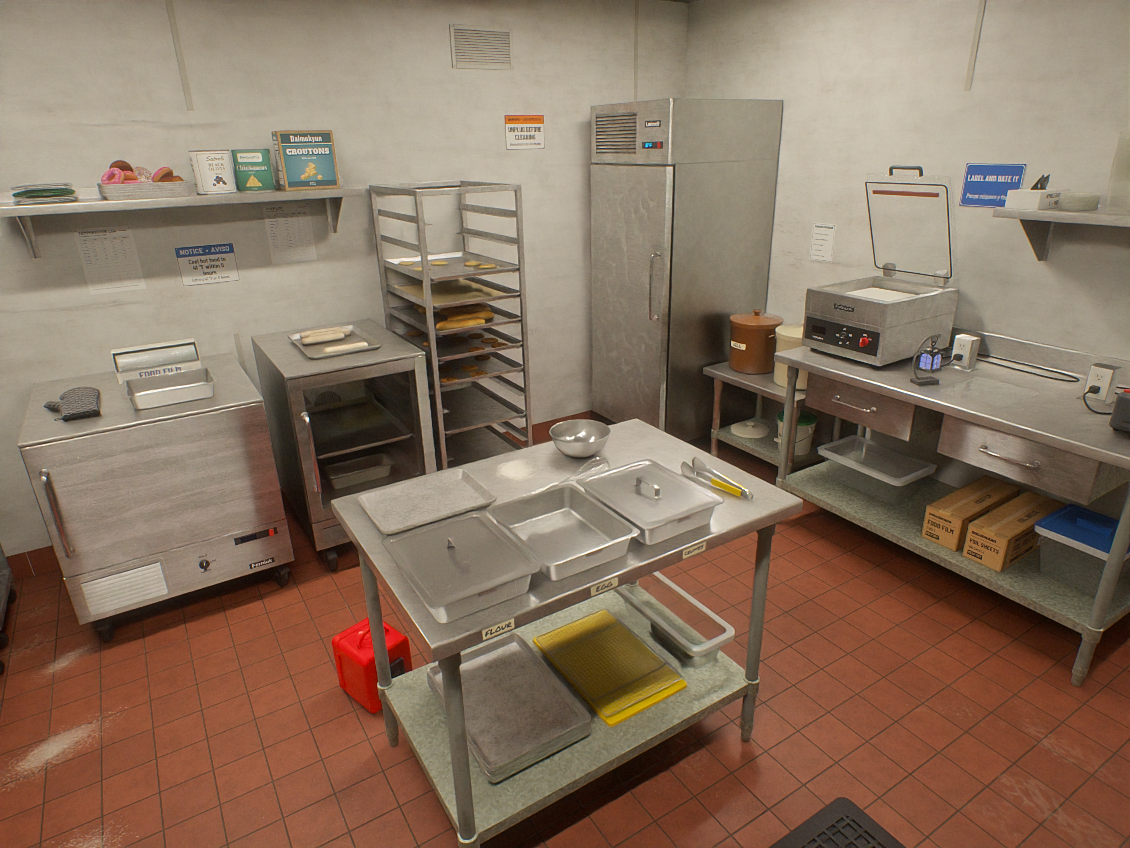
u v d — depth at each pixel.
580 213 4.262
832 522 3.573
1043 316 2.937
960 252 3.169
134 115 2.961
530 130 3.923
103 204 2.755
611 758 1.936
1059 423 2.403
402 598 1.561
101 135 2.923
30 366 3.035
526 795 1.833
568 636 2.374
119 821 2.070
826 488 3.385
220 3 3.001
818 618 2.866
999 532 2.696
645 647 2.314
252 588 3.152
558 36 3.846
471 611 1.495
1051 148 2.781
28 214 2.642
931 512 2.893
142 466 2.628
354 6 3.274
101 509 2.598
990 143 2.965
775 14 3.718
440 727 2.053
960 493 2.994
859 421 2.991
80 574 2.636
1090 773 2.148
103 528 2.621
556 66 3.893
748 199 3.857
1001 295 3.060
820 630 2.796
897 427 2.843
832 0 3.429
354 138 3.450
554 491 1.894
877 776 2.155
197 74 3.034
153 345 3.100
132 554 2.704
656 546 1.736
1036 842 1.944
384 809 2.087
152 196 2.860
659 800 2.094
